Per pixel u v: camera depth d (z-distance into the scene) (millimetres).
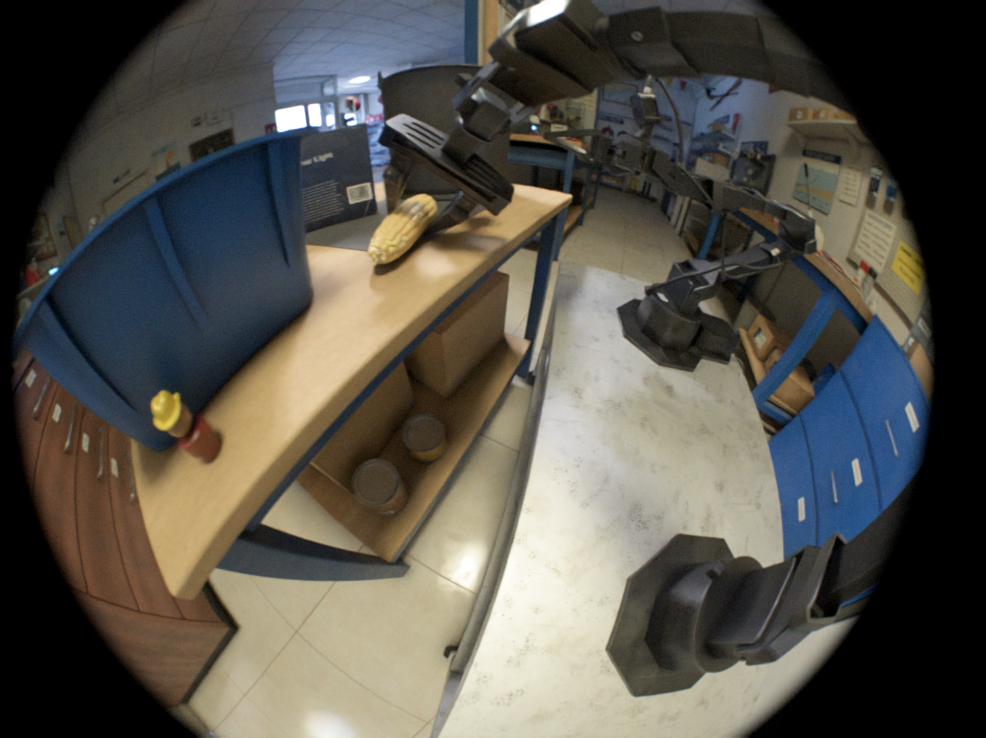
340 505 511
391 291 223
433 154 191
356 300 215
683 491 245
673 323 374
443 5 1319
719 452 272
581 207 2396
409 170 243
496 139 382
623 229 2568
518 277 1586
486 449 833
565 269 615
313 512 653
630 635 135
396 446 626
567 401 349
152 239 58
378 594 509
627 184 5248
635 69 64
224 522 85
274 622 372
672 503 237
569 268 620
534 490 267
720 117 1712
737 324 1222
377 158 8105
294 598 449
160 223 56
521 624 167
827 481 239
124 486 256
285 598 441
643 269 1815
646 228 2785
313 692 230
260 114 2285
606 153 250
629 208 3611
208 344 122
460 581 553
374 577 367
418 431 595
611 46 55
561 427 322
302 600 452
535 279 730
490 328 766
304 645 347
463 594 527
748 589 82
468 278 253
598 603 173
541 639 154
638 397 350
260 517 139
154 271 67
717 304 1557
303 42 1431
